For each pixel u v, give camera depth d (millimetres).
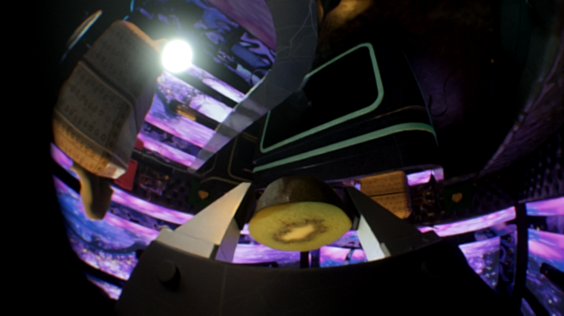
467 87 841
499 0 288
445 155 1727
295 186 73
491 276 1109
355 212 80
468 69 712
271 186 76
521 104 387
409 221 2171
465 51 612
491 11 372
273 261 2448
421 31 568
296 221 70
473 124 1243
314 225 74
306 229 75
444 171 1628
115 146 63
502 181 1517
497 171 1359
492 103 762
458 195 1724
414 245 52
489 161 978
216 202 63
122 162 94
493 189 1586
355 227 77
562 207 419
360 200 89
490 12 378
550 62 159
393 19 536
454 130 1353
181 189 1512
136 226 760
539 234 706
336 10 513
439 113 1121
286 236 76
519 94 381
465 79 784
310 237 81
